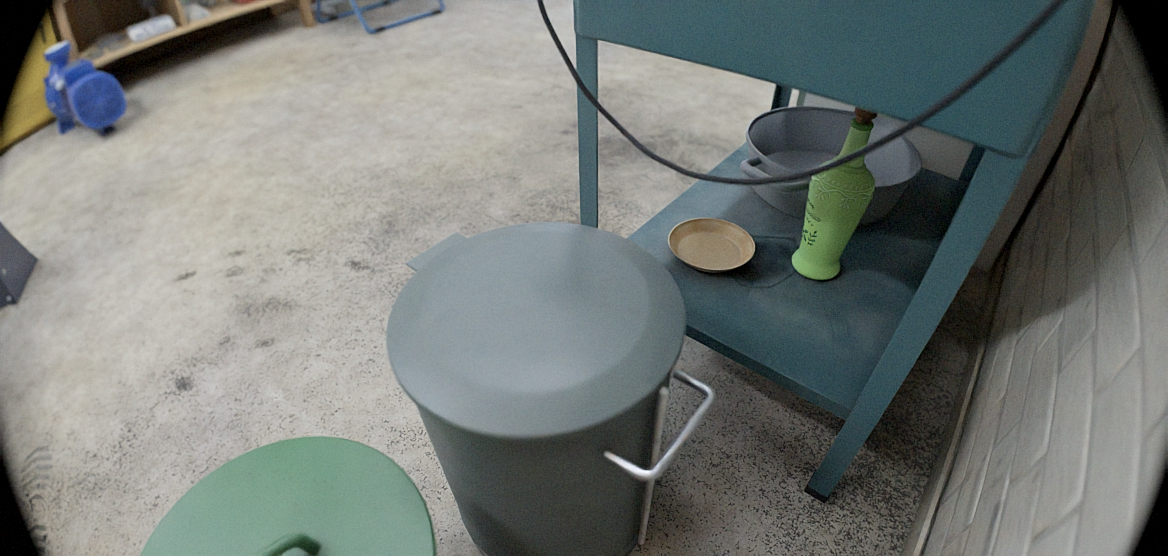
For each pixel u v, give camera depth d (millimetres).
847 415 682
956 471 720
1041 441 465
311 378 1003
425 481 844
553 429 440
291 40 2710
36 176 1721
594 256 590
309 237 1347
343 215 1418
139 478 832
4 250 1144
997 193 425
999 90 381
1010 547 414
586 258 586
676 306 544
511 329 505
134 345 1067
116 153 1795
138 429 907
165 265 1275
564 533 593
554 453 472
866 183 737
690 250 918
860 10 418
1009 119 386
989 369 824
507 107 1922
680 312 539
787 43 474
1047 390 515
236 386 987
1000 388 702
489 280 559
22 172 1766
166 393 972
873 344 756
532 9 2947
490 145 1701
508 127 1797
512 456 474
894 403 937
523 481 505
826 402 694
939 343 1041
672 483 836
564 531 589
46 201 1566
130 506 792
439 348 493
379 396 970
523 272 566
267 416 936
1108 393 369
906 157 1015
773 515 792
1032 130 380
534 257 587
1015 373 669
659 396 484
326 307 1150
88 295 1194
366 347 1061
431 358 487
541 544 610
